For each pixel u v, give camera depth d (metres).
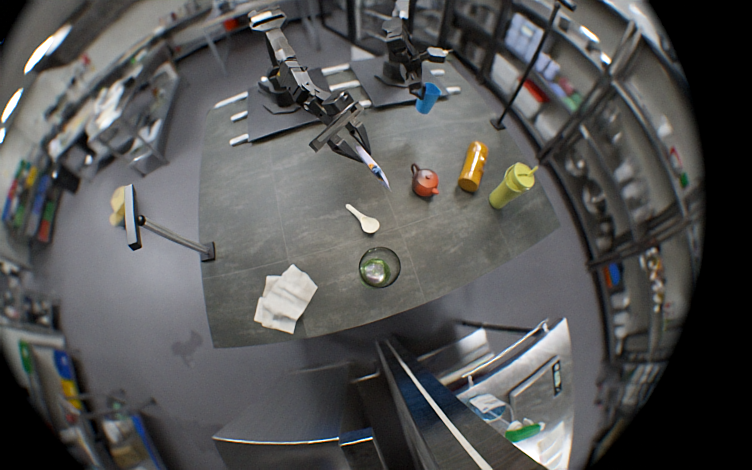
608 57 0.618
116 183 2.089
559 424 0.222
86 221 1.900
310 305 0.587
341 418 0.496
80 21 1.134
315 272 0.627
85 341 1.153
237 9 1.810
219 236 0.695
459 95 0.890
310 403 0.658
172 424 0.901
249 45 3.049
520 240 0.595
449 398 0.317
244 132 0.883
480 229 0.630
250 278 0.630
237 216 0.721
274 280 0.614
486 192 0.681
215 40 3.494
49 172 1.937
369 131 0.823
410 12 1.210
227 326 0.568
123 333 1.275
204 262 0.660
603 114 0.843
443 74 0.964
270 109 0.876
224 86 2.546
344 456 0.322
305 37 2.925
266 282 0.617
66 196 2.256
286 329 0.557
